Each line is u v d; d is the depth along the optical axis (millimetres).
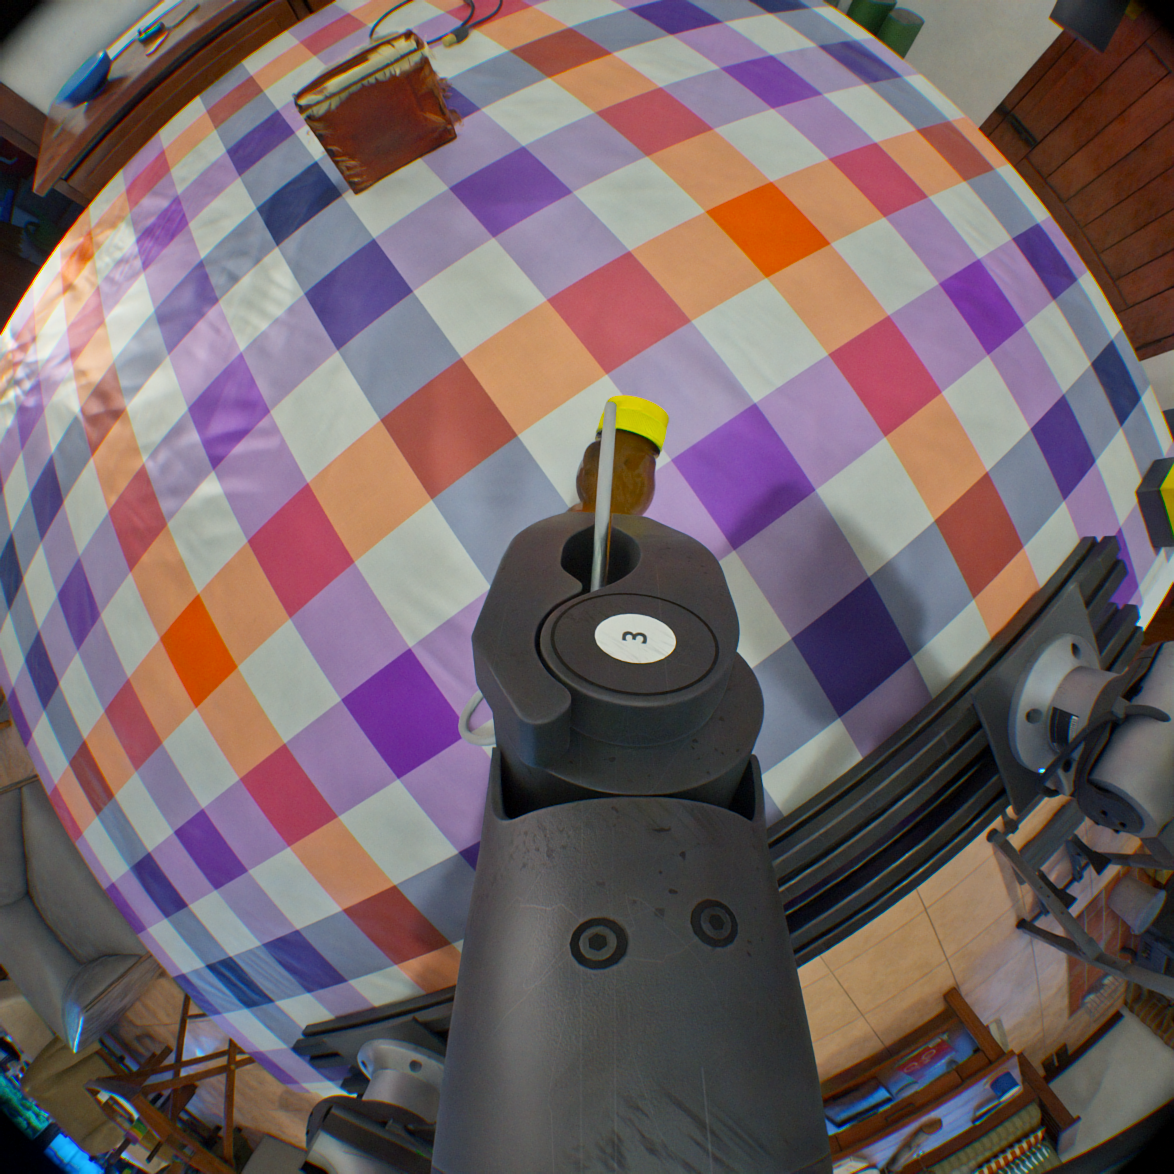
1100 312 290
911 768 273
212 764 331
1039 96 564
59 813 347
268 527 321
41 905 688
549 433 313
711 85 296
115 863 344
